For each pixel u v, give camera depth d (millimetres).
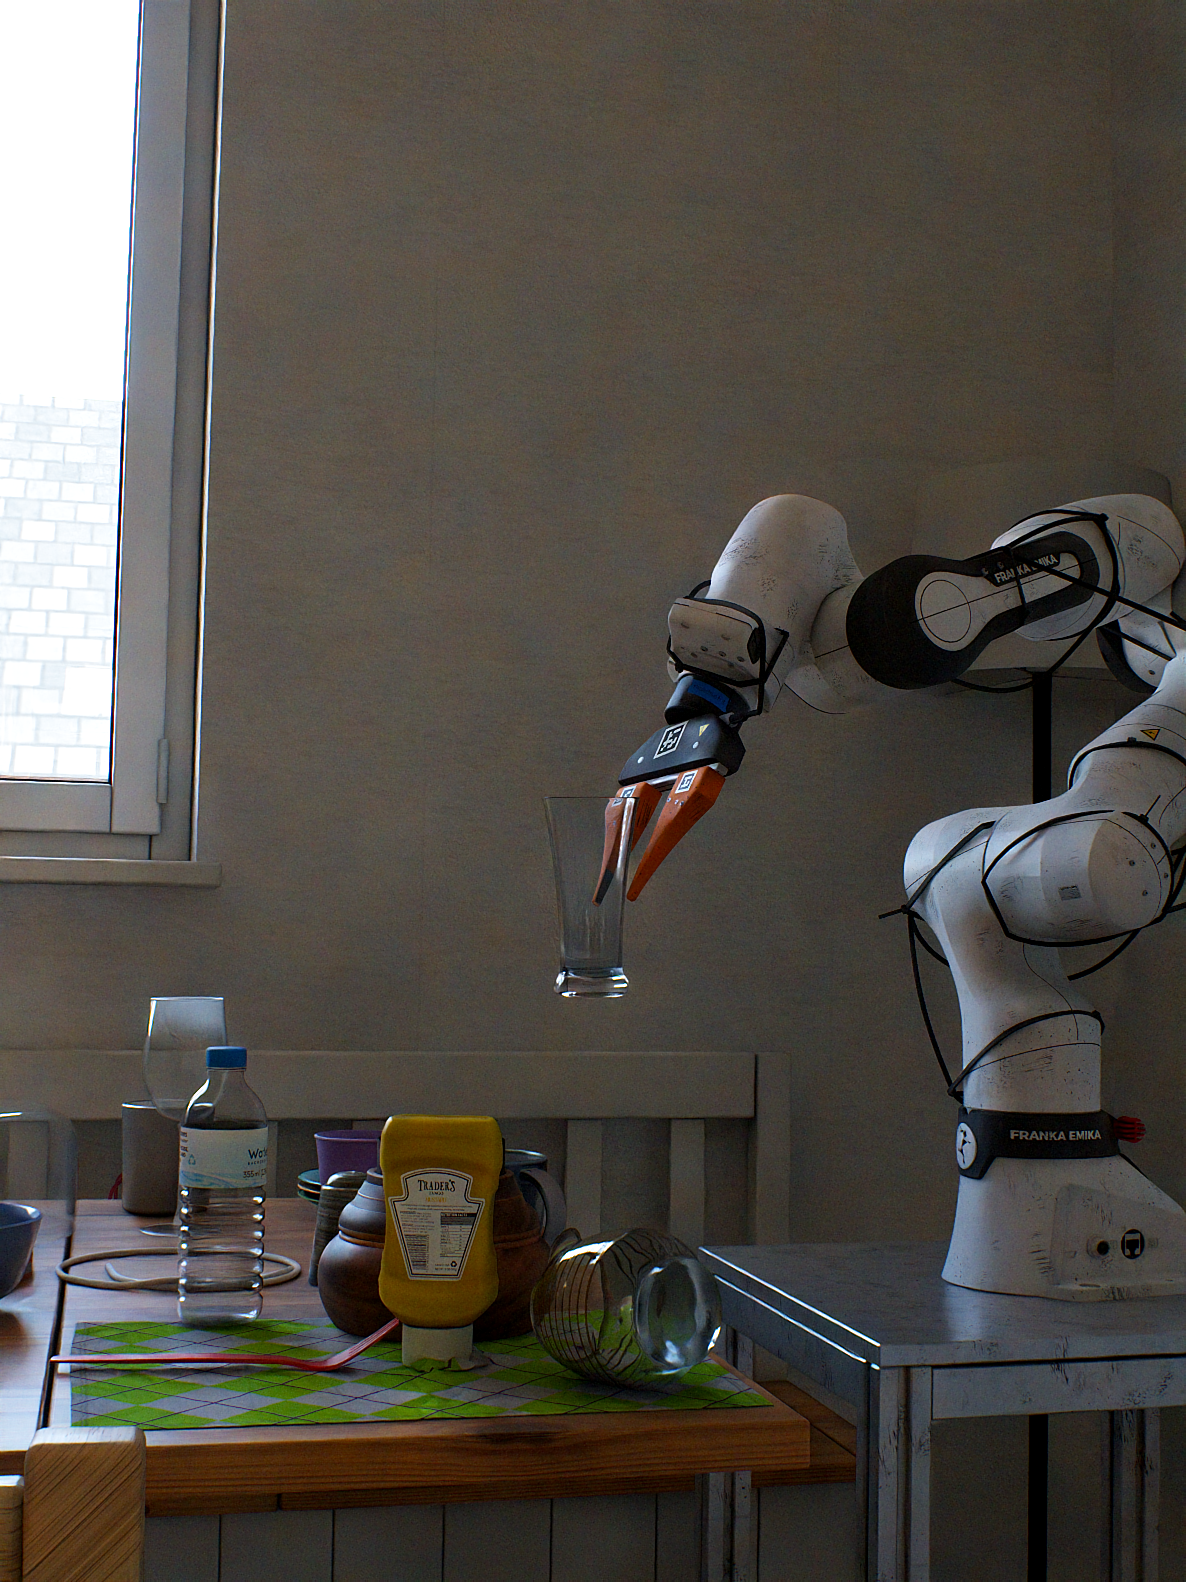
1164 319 2556
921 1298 1525
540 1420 1050
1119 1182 1574
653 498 2520
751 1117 2448
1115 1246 1564
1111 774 1619
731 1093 2441
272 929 2372
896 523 2597
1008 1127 1567
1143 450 2600
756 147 2584
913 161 2636
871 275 2611
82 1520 491
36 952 2306
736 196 2573
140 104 2549
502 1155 1182
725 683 1500
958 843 1631
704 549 2531
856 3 2631
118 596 2539
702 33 2576
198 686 2466
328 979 2384
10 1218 1359
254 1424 1025
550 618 2478
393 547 2436
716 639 1464
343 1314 1248
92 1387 1097
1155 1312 1479
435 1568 1963
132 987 2329
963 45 2665
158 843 2518
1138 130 2636
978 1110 1590
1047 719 2367
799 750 2545
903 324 2617
